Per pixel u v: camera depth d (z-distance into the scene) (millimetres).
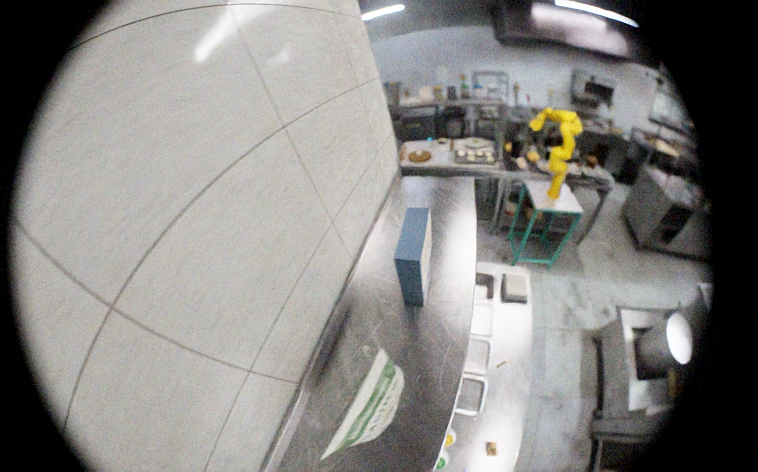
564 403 841
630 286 1026
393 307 437
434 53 2368
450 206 588
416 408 290
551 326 1270
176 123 127
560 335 1186
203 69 130
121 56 53
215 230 190
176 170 140
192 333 166
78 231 65
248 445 214
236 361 218
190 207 161
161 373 127
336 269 429
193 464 124
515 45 1698
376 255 548
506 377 638
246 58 168
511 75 2113
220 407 185
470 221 528
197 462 131
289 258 302
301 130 286
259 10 149
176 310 152
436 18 1868
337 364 384
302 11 209
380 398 205
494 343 751
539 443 743
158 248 134
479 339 785
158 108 106
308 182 321
